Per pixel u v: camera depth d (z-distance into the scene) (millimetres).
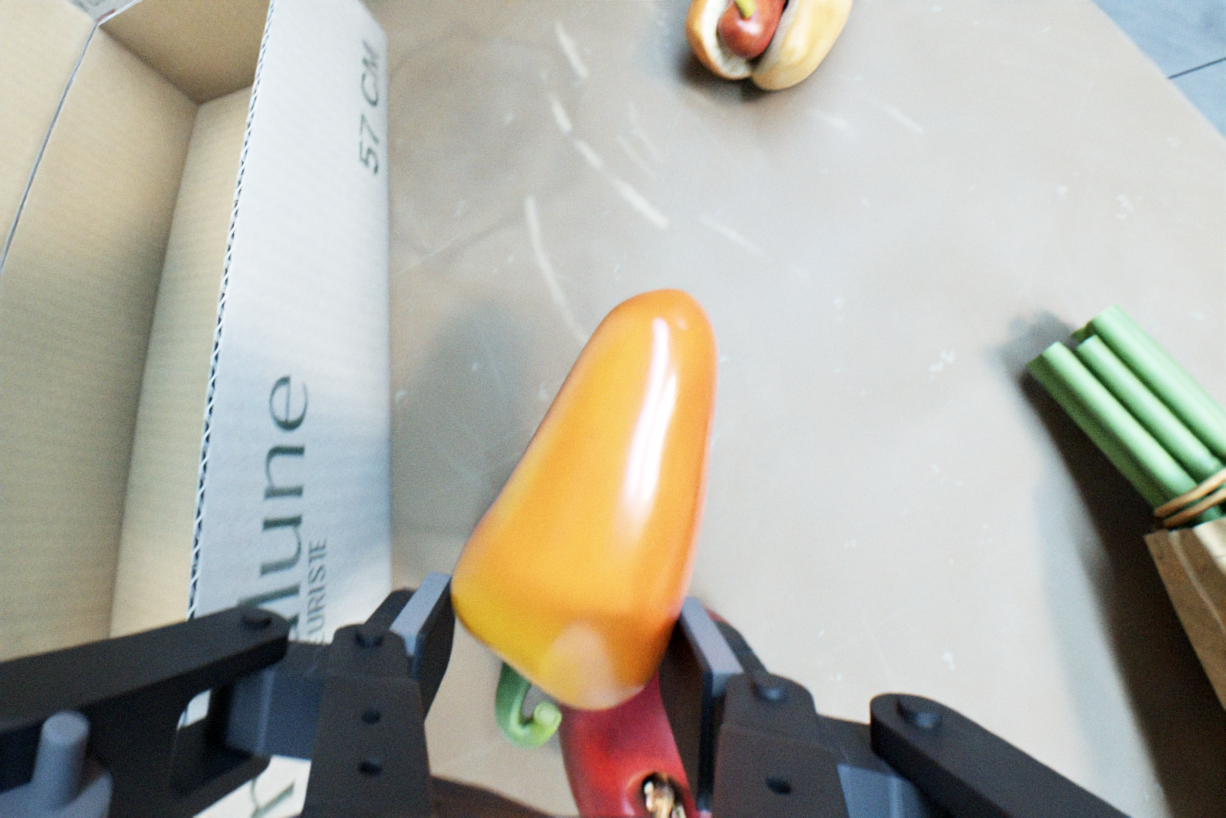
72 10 308
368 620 75
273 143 191
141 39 333
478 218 237
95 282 262
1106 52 124
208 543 103
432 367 205
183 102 377
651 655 61
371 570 149
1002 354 106
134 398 255
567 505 77
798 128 185
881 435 115
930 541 91
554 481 81
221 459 119
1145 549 61
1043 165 124
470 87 283
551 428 90
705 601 112
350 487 159
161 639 52
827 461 119
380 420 190
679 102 220
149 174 326
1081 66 128
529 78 268
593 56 256
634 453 77
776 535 114
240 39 334
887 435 114
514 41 286
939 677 71
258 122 187
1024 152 130
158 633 53
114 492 218
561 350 186
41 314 226
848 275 147
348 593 135
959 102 152
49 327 228
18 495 177
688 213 191
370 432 181
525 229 223
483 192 243
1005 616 71
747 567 113
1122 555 64
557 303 197
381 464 180
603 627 62
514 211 230
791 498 118
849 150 169
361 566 146
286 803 79
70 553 183
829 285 149
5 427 187
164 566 190
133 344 269
